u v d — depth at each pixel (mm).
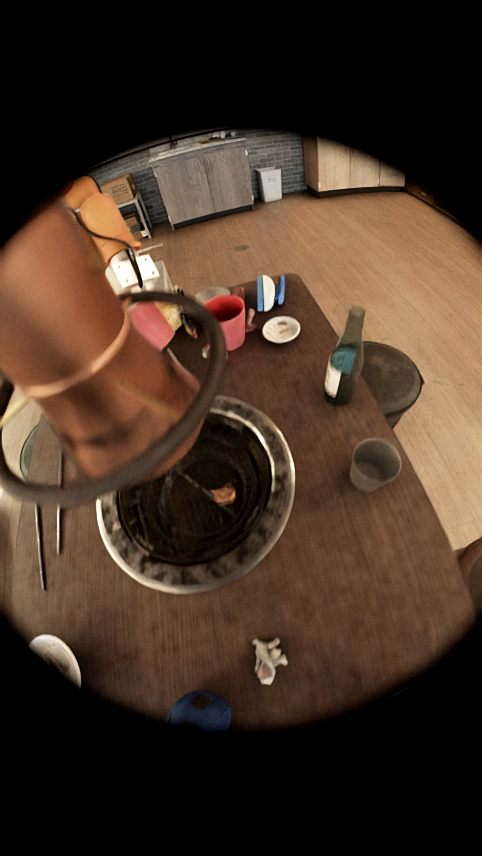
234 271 2194
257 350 650
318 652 338
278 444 509
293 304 720
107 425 228
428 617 334
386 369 890
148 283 553
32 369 169
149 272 546
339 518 428
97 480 184
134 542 463
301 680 323
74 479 543
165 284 956
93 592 422
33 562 462
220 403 581
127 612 400
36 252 126
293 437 515
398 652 319
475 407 1240
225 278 2156
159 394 251
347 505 436
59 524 493
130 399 227
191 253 2507
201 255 2448
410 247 2062
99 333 184
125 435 240
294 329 650
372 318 1662
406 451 1192
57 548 466
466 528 982
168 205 2646
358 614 355
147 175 2647
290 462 488
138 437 247
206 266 2315
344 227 2374
